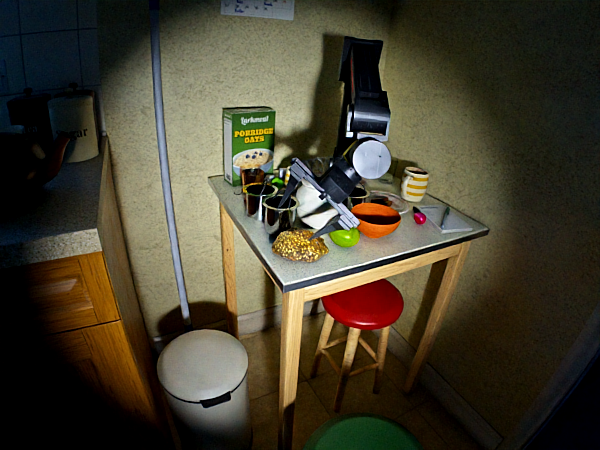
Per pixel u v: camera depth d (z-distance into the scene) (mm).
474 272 1045
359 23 1105
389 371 1379
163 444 741
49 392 527
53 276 452
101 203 546
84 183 573
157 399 887
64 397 549
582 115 678
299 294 707
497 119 883
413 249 789
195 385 771
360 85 609
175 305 1265
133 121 912
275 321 1549
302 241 704
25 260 403
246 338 1477
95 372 569
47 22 675
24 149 439
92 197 525
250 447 1030
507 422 981
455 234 875
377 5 1102
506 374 975
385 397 1263
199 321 1356
